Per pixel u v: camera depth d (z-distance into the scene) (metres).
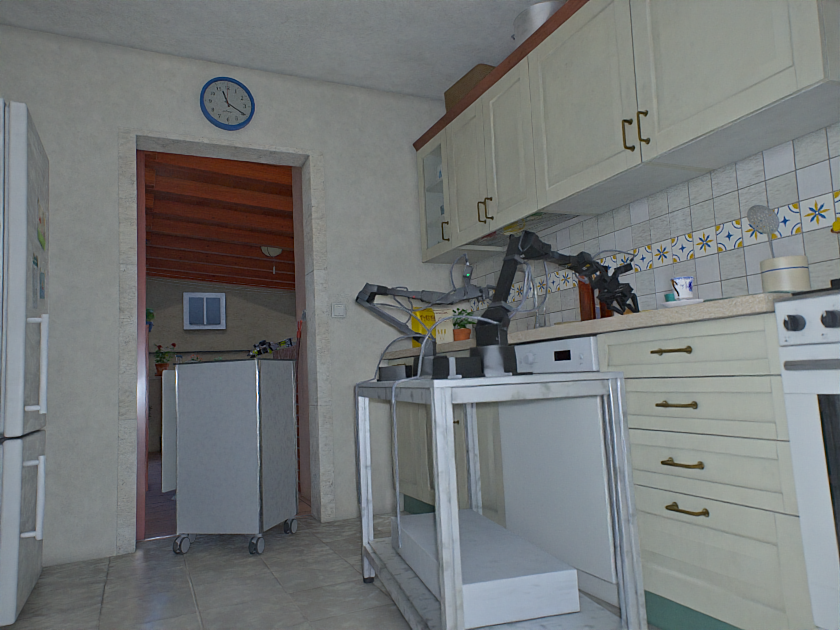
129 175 3.103
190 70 3.290
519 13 2.814
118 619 2.085
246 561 2.661
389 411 3.531
